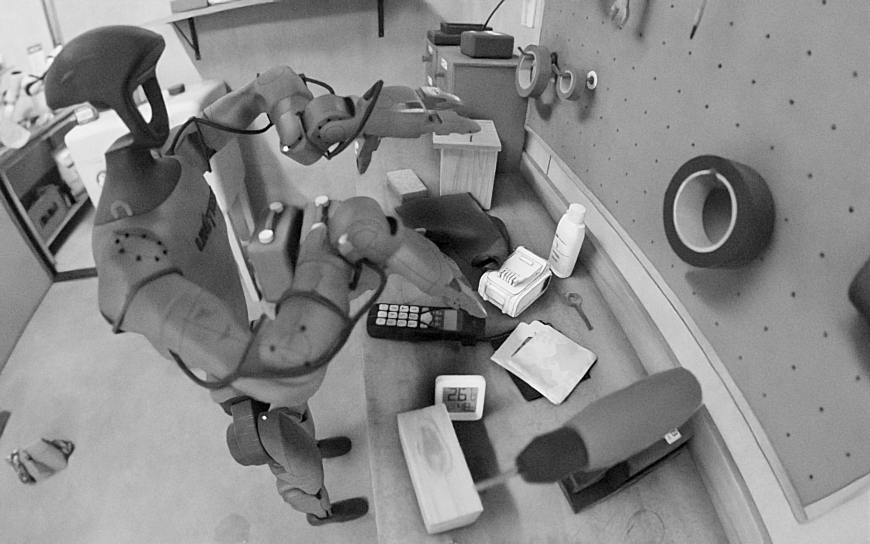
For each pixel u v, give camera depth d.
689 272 0.424
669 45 0.381
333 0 1.204
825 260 0.234
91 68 0.241
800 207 0.255
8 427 1.086
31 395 1.234
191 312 0.294
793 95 0.236
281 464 0.620
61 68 0.230
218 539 0.976
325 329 0.334
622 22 0.402
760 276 0.313
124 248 0.289
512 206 0.856
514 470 0.267
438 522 0.325
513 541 0.366
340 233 0.387
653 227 0.487
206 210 0.435
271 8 1.175
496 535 0.372
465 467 0.368
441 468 0.366
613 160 0.559
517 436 0.465
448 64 0.803
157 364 1.459
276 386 0.300
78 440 1.134
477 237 0.736
